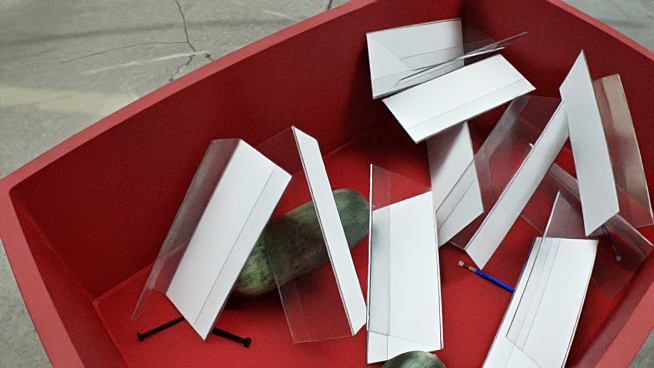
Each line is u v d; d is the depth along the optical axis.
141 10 0.779
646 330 0.221
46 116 0.605
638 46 0.397
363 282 0.428
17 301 0.423
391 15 0.460
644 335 0.220
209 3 0.775
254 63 0.389
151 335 0.397
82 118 0.596
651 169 0.441
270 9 0.749
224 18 0.738
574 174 0.502
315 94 0.458
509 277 0.425
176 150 0.388
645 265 0.385
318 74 0.445
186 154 0.397
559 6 0.439
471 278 0.426
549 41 0.471
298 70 0.426
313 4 0.755
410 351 0.341
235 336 0.392
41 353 0.389
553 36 0.464
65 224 0.351
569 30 0.444
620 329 0.225
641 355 0.371
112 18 0.770
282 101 0.436
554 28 0.457
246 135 0.431
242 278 0.384
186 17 0.748
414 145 0.533
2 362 0.380
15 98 0.640
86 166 0.337
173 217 0.428
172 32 0.720
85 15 0.790
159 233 0.427
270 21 0.723
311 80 0.444
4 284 0.435
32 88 0.652
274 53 0.396
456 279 0.426
